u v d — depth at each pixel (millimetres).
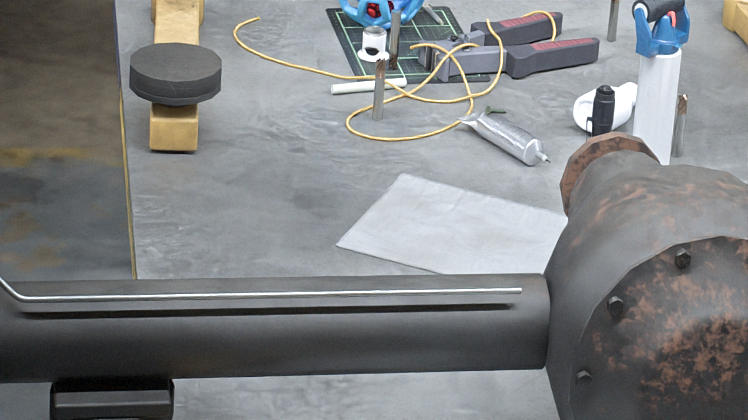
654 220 1948
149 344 1910
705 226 1944
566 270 1983
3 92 4338
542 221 2523
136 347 1907
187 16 2850
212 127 2666
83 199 3971
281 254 2400
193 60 2605
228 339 1924
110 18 4714
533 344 1985
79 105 4317
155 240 2401
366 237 2450
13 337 1884
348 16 3009
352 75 2841
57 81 4406
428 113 2759
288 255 2399
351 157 2628
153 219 2444
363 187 2561
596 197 2024
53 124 4231
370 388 2174
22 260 3754
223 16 2974
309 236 2442
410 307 1963
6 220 3874
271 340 1932
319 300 1948
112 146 4171
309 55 2885
